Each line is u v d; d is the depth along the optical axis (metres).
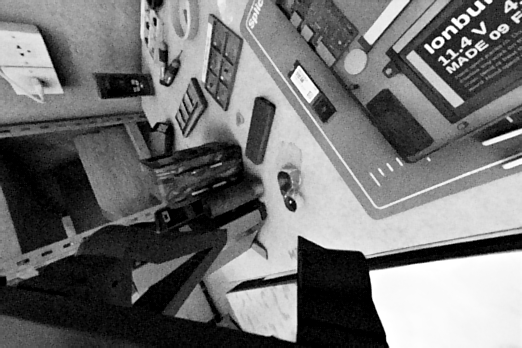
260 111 0.309
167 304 0.100
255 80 0.316
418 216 0.205
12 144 0.703
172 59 0.497
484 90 0.139
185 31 0.412
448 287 0.231
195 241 0.117
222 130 0.424
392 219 0.224
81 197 0.826
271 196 0.368
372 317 0.052
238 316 0.767
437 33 0.147
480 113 0.148
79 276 0.068
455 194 0.180
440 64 0.150
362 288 0.060
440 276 0.234
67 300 0.059
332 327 0.050
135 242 0.083
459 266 0.218
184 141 0.588
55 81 0.572
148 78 0.630
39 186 0.932
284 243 0.380
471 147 0.163
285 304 0.496
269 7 0.259
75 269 0.072
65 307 0.057
